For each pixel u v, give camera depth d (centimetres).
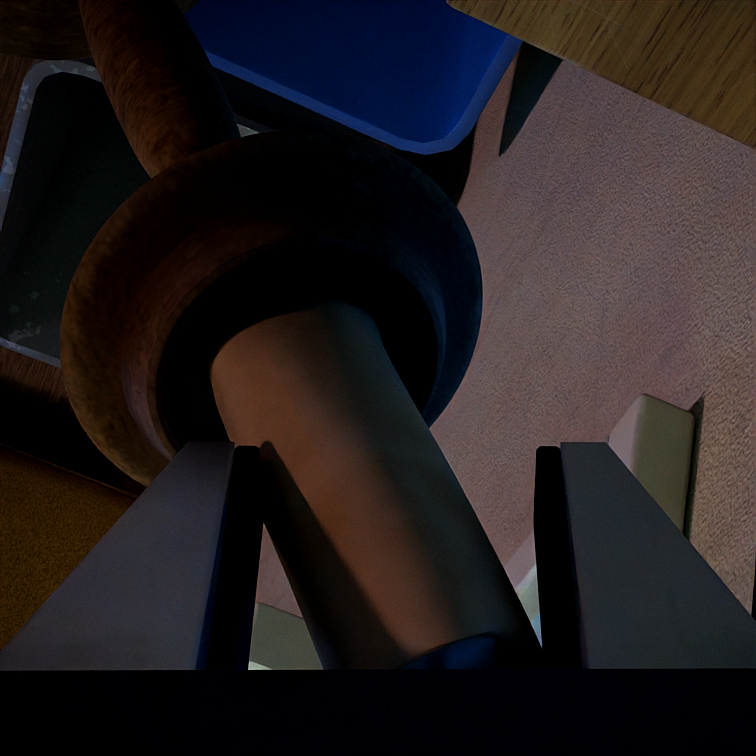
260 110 138.5
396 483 15.2
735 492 65.7
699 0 62.4
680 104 65.6
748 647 13.7
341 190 17.6
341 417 16.0
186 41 22.5
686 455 70.7
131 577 14.3
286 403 16.3
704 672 10.6
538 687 10.4
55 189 164.1
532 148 123.0
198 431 18.2
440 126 129.3
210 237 17.2
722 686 10.5
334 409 16.1
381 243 17.5
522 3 63.5
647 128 96.6
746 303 72.1
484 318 117.0
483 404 108.2
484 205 131.5
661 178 90.4
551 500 15.7
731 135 66.4
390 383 16.7
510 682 10.5
